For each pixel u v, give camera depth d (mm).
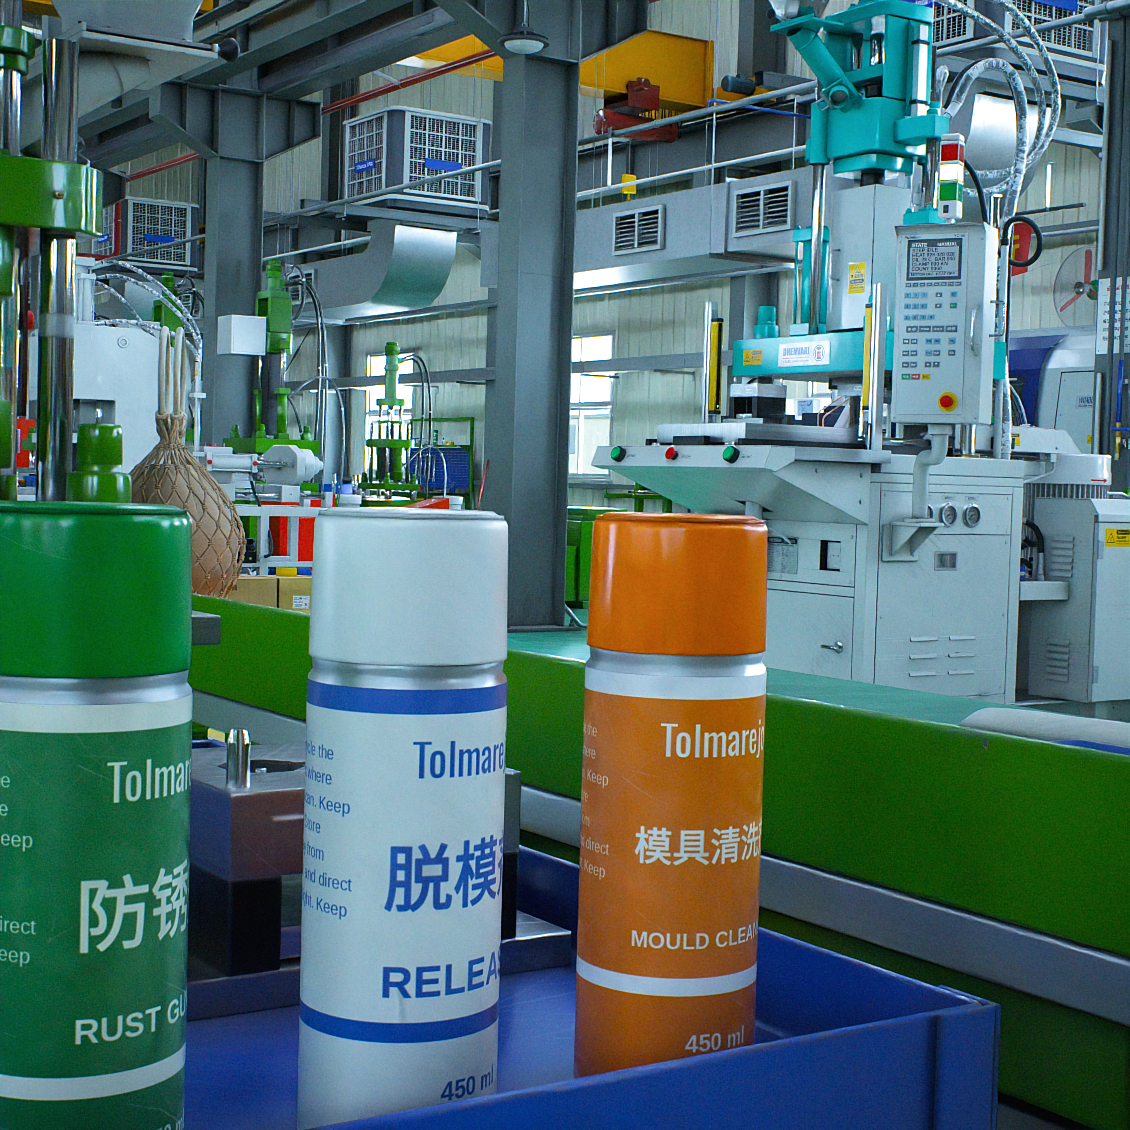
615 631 637
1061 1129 850
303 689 1357
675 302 21473
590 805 649
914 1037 638
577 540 14604
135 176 20850
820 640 5765
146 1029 523
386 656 568
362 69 15390
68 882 509
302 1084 592
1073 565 6089
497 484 12282
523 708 1102
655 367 20740
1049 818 761
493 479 12325
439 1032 576
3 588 509
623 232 15397
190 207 23540
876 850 847
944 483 5756
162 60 2385
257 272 16595
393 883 570
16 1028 511
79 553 507
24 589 507
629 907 635
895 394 5446
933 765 817
